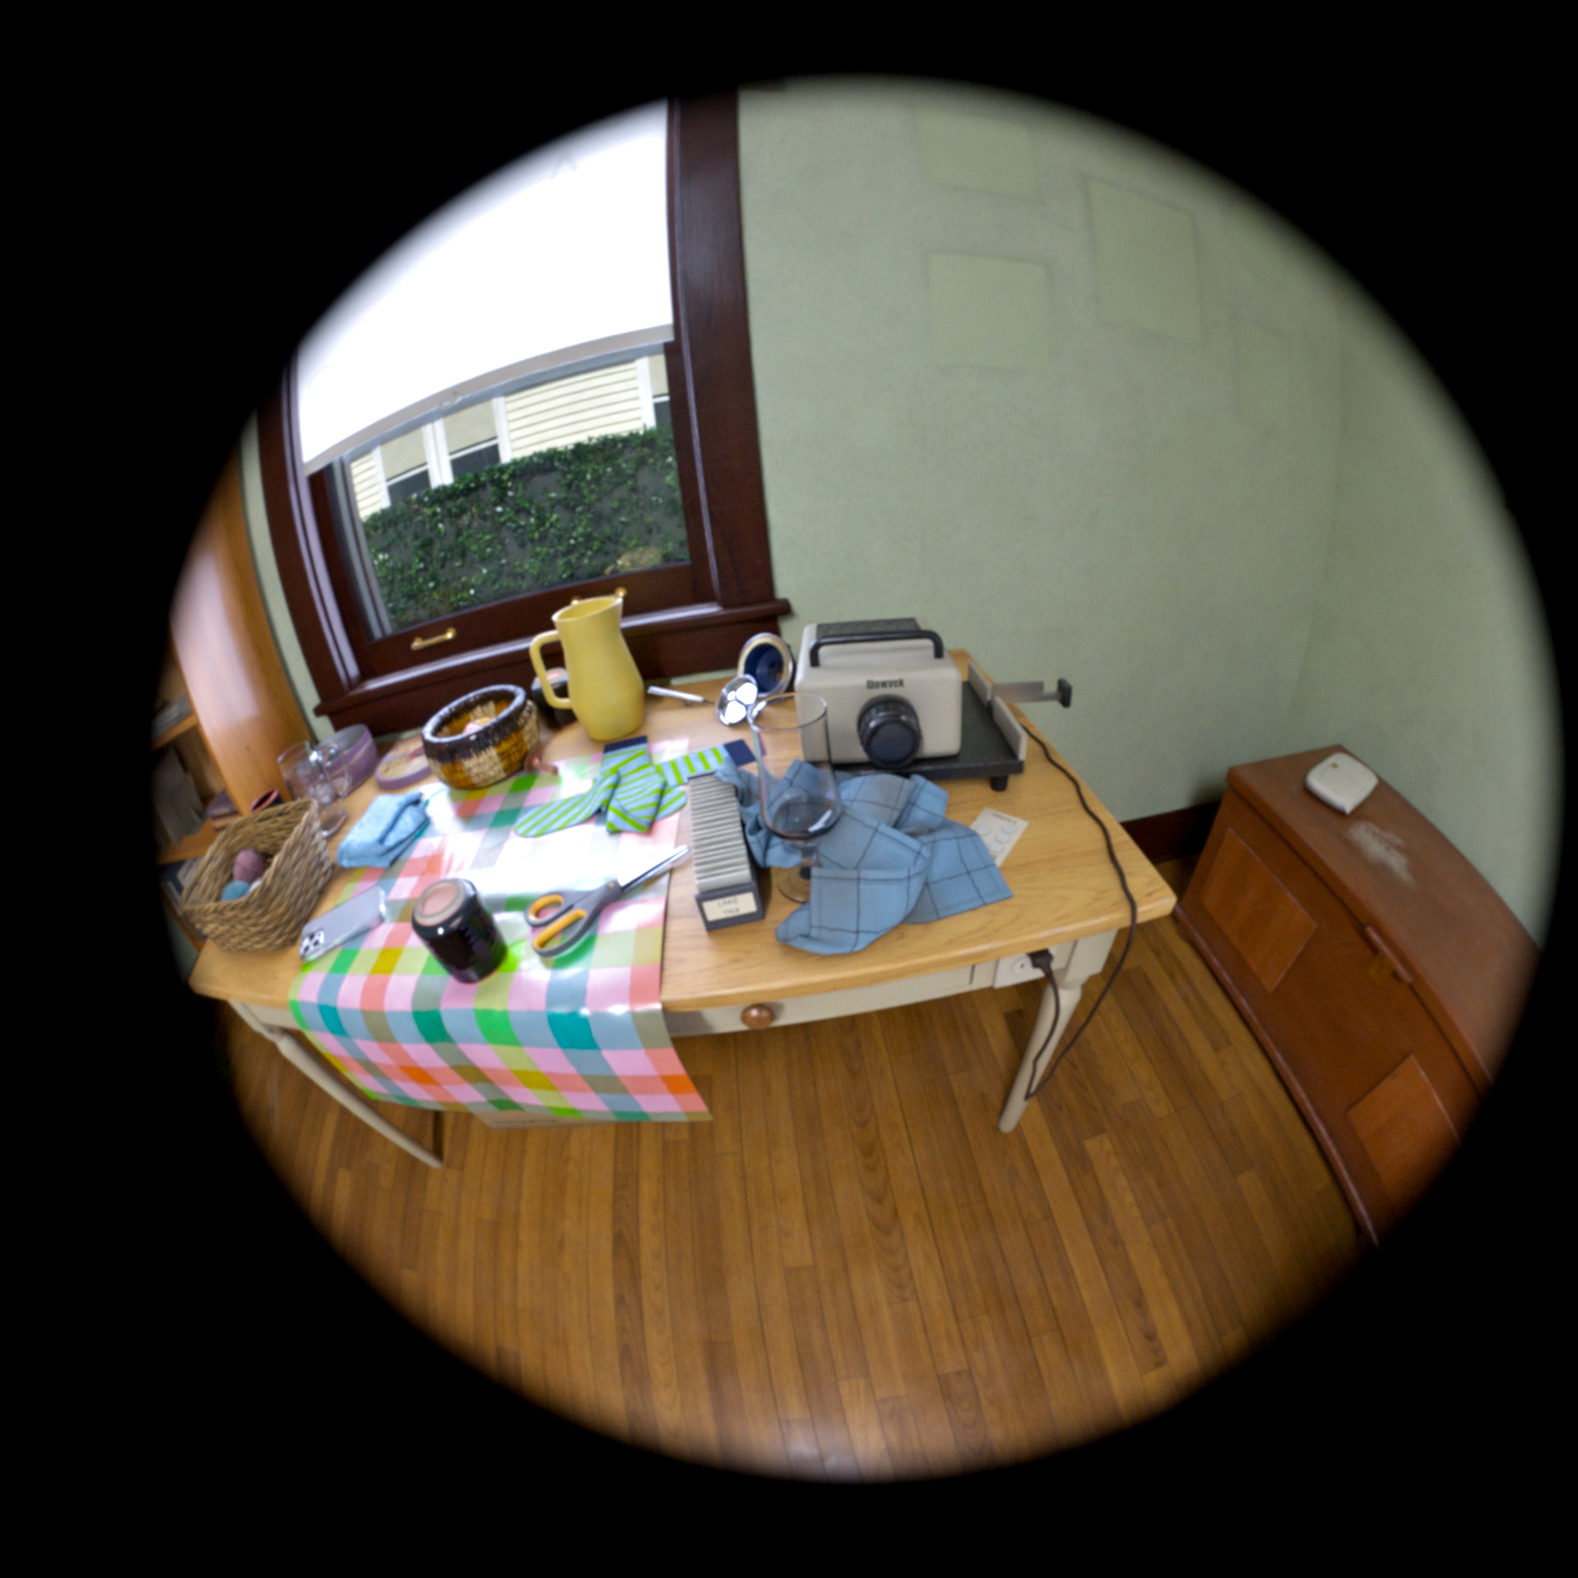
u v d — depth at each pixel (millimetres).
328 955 453
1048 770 696
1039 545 982
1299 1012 857
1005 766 627
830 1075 1103
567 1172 883
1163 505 961
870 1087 1074
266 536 615
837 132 476
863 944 477
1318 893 822
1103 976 1253
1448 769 794
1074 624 1089
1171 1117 921
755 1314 669
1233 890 1075
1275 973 934
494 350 614
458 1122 935
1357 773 930
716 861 515
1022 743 613
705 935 505
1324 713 1198
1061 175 543
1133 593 1067
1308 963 843
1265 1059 974
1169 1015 1131
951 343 749
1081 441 872
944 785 683
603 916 523
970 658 1007
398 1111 918
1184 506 966
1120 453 892
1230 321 723
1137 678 1191
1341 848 805
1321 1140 713
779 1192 883
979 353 763
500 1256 685
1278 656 1227
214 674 536
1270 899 954
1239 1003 1043
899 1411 495
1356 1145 620
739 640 978
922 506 911
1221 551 1035
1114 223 606
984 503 923
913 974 478
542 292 578
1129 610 1089
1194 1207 742
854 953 481
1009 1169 893
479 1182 820
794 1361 589
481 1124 943
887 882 477
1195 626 1136
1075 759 1292
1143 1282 640
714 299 636
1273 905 945
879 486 880
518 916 523
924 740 623
